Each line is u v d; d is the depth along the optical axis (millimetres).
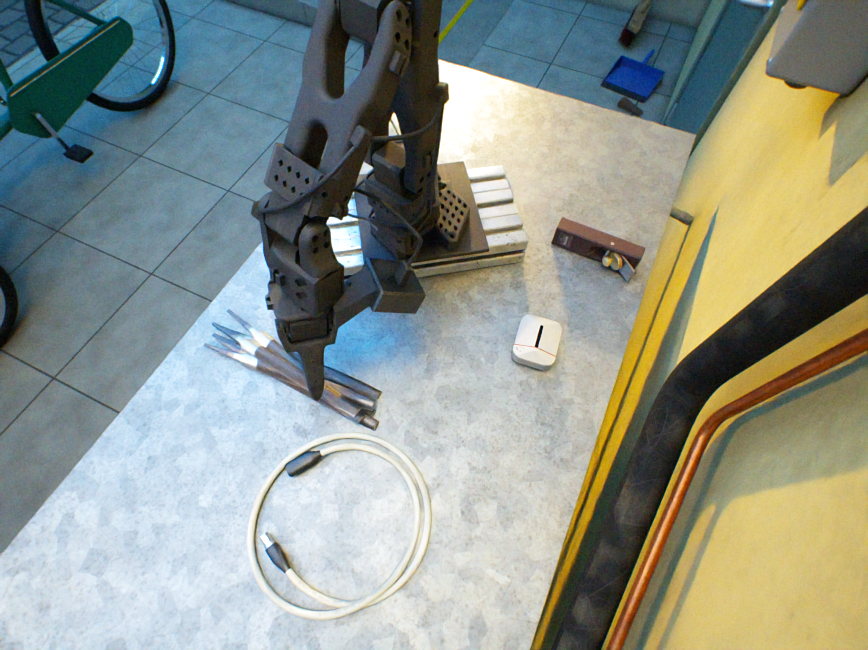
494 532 399
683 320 546
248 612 372
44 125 1793
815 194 357
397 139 281
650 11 2580
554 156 609
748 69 792
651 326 686
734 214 528
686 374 334
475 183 532
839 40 344
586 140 623
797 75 372
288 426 442
